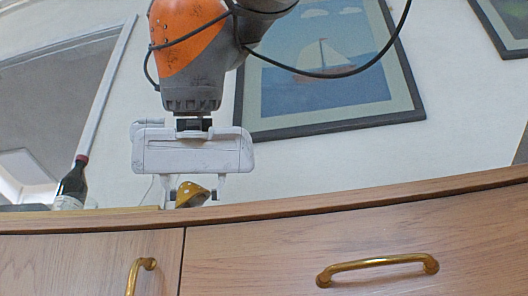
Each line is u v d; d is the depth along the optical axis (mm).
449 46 1291
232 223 550
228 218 545
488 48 1248
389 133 1128
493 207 475
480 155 1014
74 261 561
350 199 520
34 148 3774
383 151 1095
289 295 470
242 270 504
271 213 535
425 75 1233
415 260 422
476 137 1051
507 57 1187
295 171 1119
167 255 539
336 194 529
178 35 603
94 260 556
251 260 510
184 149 664
